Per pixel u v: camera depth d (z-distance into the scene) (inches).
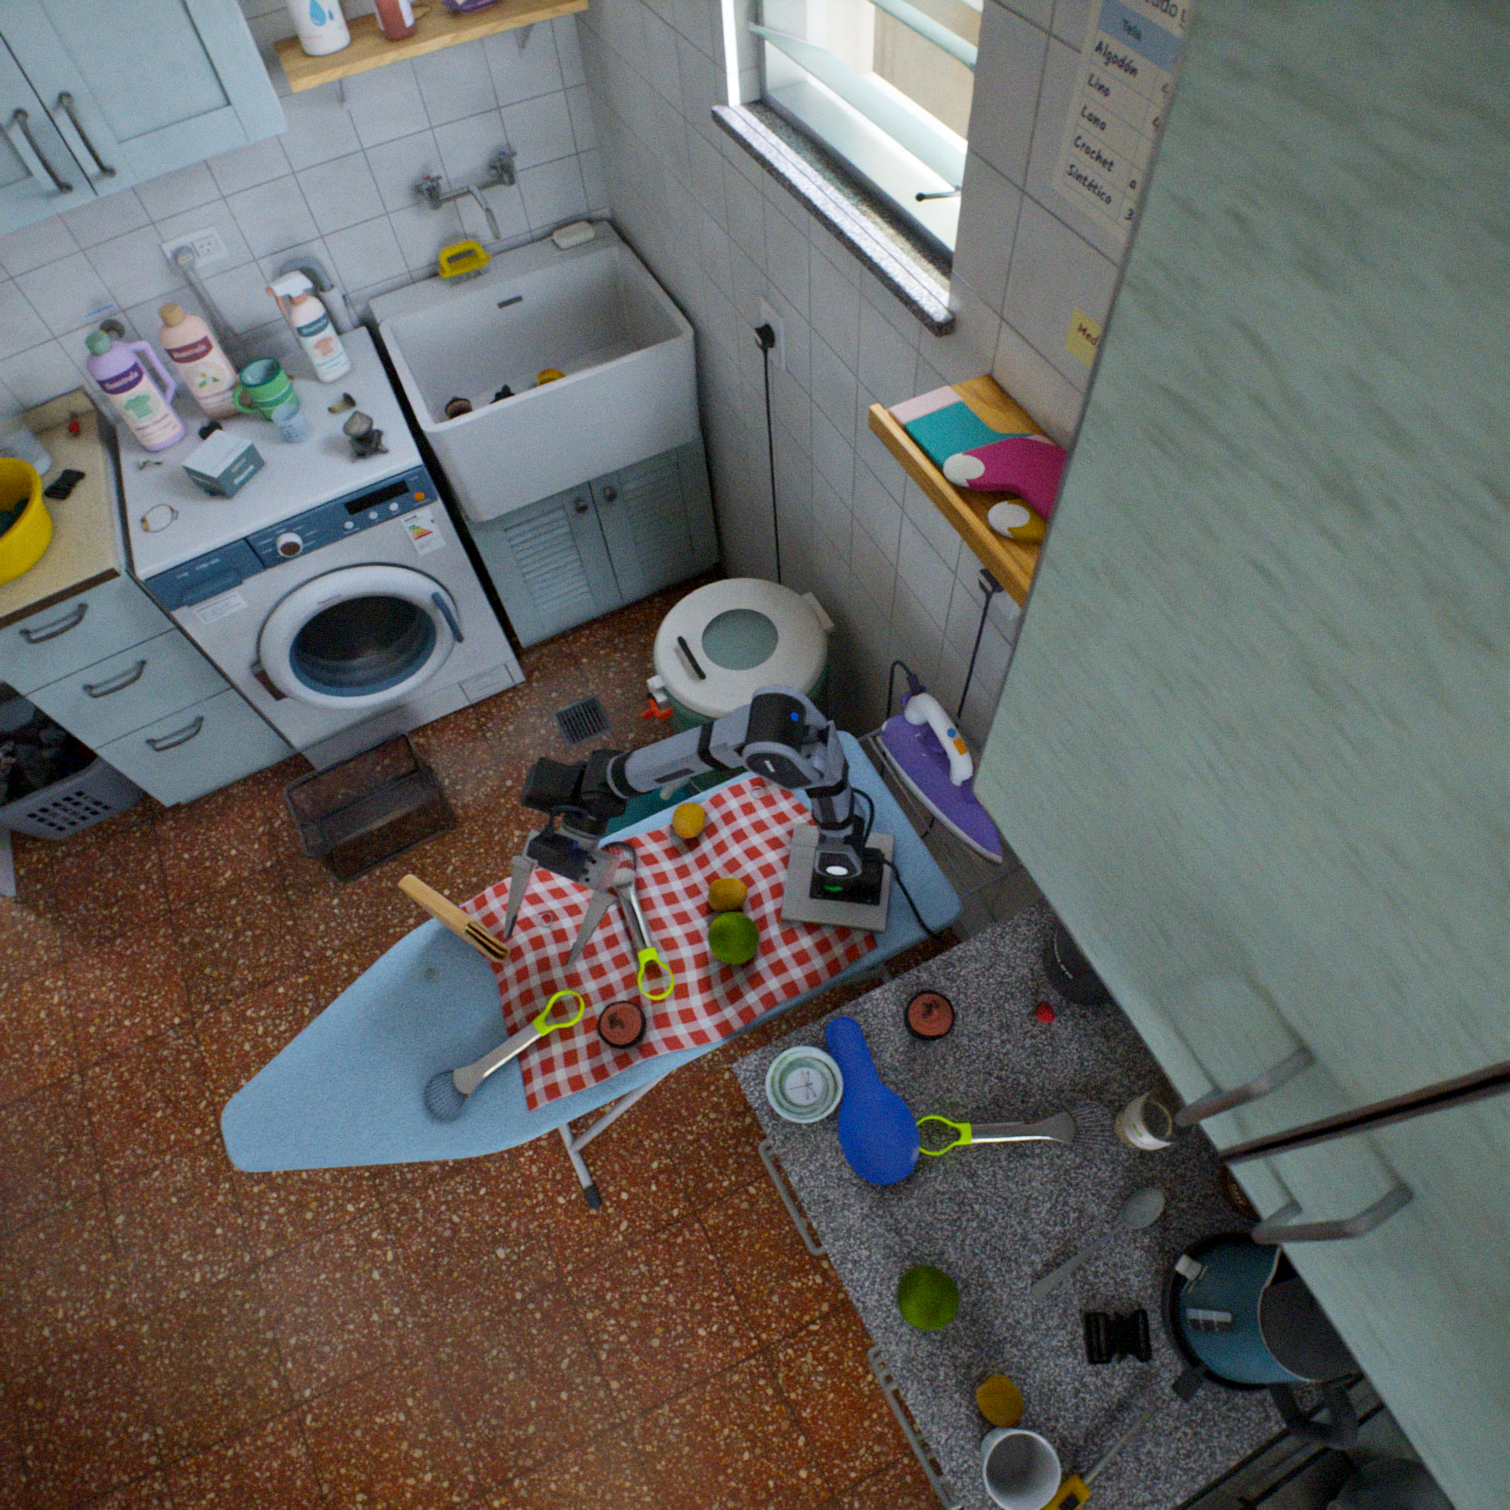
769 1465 66.33
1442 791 13.05
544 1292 72.64
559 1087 48.63
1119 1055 47.25
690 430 85.07
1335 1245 21.00
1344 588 13.23
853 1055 47.32
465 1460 66.46
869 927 52.09
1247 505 14.31
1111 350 15.55
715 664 72.18
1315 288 11.40
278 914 88.97
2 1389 67.78
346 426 71.04
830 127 50.14
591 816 47.97
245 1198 76.03
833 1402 68.46
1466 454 10.52
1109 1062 47.09
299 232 74.04
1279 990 19.12
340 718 91.33
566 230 83.45
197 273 72.37
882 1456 66.48
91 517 68.88
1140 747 20.29
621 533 93.66
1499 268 9.14
